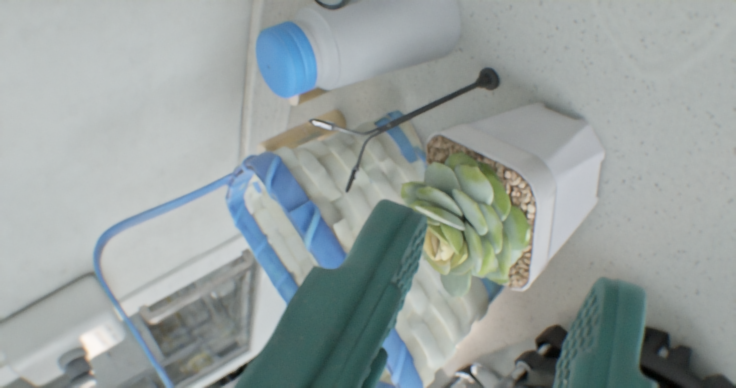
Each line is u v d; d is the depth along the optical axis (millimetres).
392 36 282
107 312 536
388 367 299
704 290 239
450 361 501
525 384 300
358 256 103
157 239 605
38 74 308
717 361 244
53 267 497
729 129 196
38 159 369
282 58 260
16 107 314
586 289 315
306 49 263
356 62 278
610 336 93
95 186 449
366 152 338
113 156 435
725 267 223
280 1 395
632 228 267
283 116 539
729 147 200
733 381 238
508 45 284
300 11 280
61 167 397
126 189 487
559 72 264
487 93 315
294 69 262
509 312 391
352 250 105
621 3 216
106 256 556
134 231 556
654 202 248
